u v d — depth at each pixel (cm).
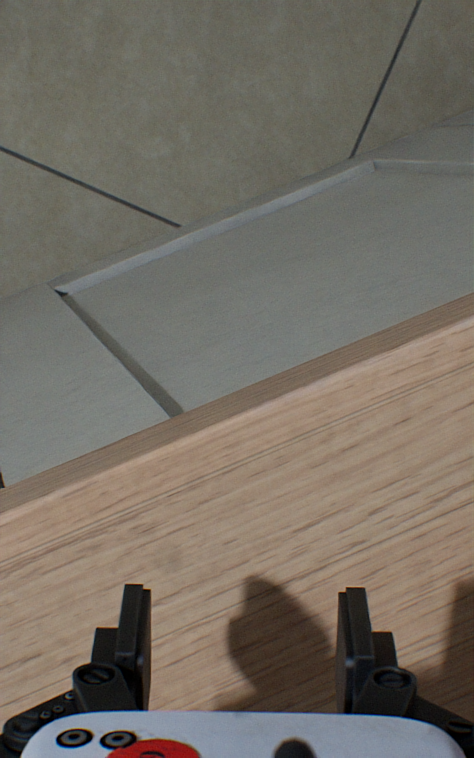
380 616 53.9
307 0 141.3
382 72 143.3
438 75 144.2
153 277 114.7
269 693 53.6
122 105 139.7
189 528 52.4
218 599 52.9
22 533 51.5
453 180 105.5
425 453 53.5
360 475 53.2
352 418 52.9
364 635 42.9
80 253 140.7
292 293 87.5
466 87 144.8
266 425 52.4
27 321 110.6
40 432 72.4
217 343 81.7
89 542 51.9
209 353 80.0
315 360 55.6
